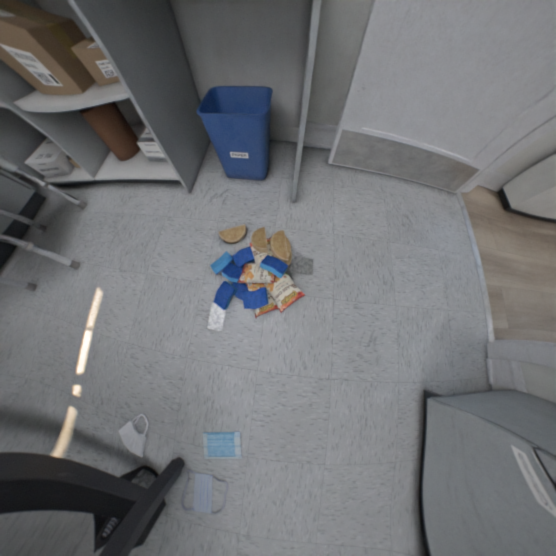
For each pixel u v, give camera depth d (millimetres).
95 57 416
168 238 831
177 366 653
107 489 343
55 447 515
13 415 546
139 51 415
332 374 655
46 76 445
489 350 655
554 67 419
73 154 669
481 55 411
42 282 741
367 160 912
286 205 897
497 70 429
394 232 859
